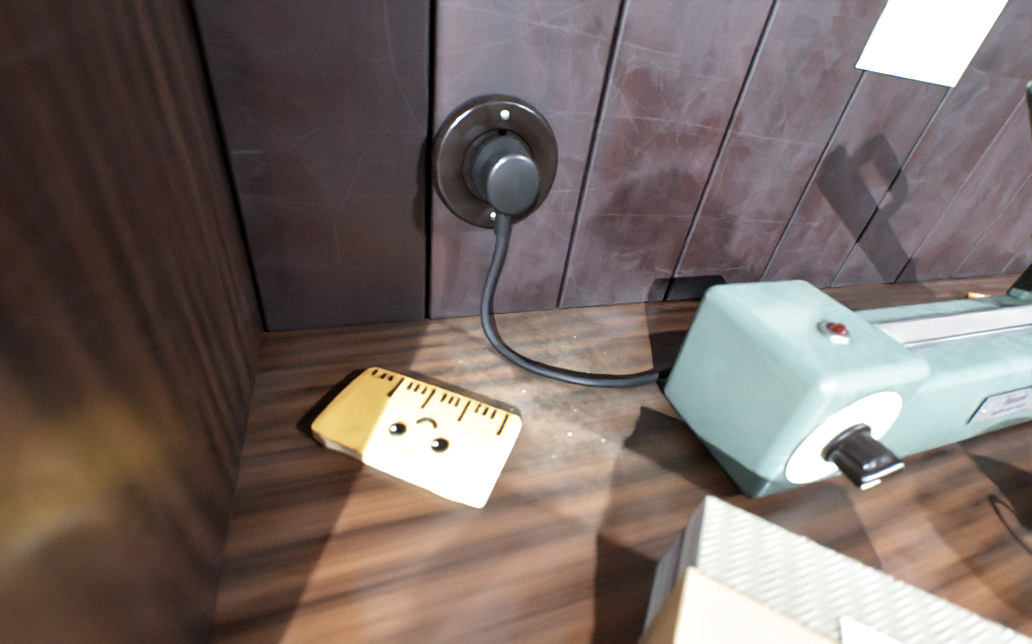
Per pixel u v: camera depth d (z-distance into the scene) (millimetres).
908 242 490
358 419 246
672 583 170
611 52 276
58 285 97
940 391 255
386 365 296
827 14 304
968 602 219
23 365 85
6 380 81
